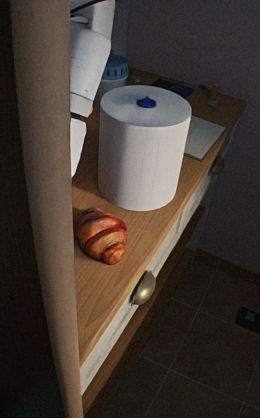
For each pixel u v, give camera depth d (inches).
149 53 54.76
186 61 52.82
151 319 60.58
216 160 46.22
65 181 7.23
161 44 53.00
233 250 69.66
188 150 40.07
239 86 51.26
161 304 62.92
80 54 21.49
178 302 67.65
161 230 31.08
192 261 74.90
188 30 49.86
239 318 63.83
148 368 57.64
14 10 4.86
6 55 5.40
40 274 8.84
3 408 23.88
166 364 58.36
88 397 39.38
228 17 46.17
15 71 5.51
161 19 50.66
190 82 54.51
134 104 29.58
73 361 12.34
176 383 55.98
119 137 28.38
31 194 7.15
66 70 5.84
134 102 29.82
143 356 59.24
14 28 5.04
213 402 53.82
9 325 12.10
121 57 45.41
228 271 72.94
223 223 67.11
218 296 69.21
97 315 24.66
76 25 32.23
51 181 6.97
